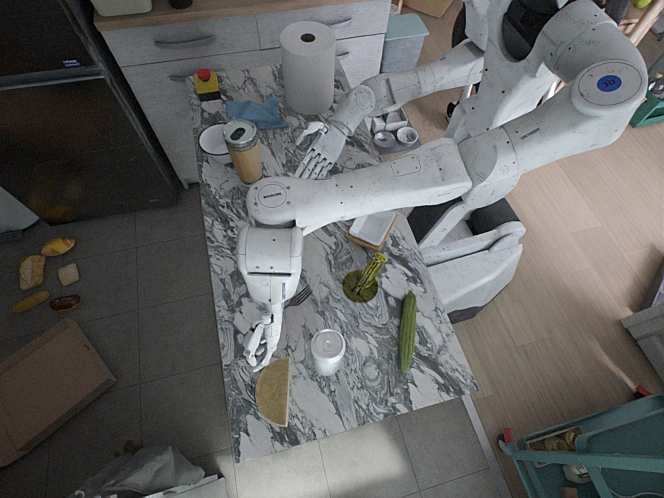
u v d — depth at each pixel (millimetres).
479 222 1465
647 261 1880
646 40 2759
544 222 1968
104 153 1482
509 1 712
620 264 1866
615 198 2060
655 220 2001
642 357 1650
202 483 1124
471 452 1448
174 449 1044
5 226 1750
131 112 1433
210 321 1649
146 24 1207
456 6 2879
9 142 1336
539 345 1656
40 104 1246
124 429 1439
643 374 1615
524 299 1757
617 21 1819
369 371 817
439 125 2274
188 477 983
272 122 1138
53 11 1031
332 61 1060
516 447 1462
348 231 941
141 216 1889
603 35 574
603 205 2035
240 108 1174
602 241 1926
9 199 1673
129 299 1682
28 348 1524
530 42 686
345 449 1435
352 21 1398
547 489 1293
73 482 1355
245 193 1027
